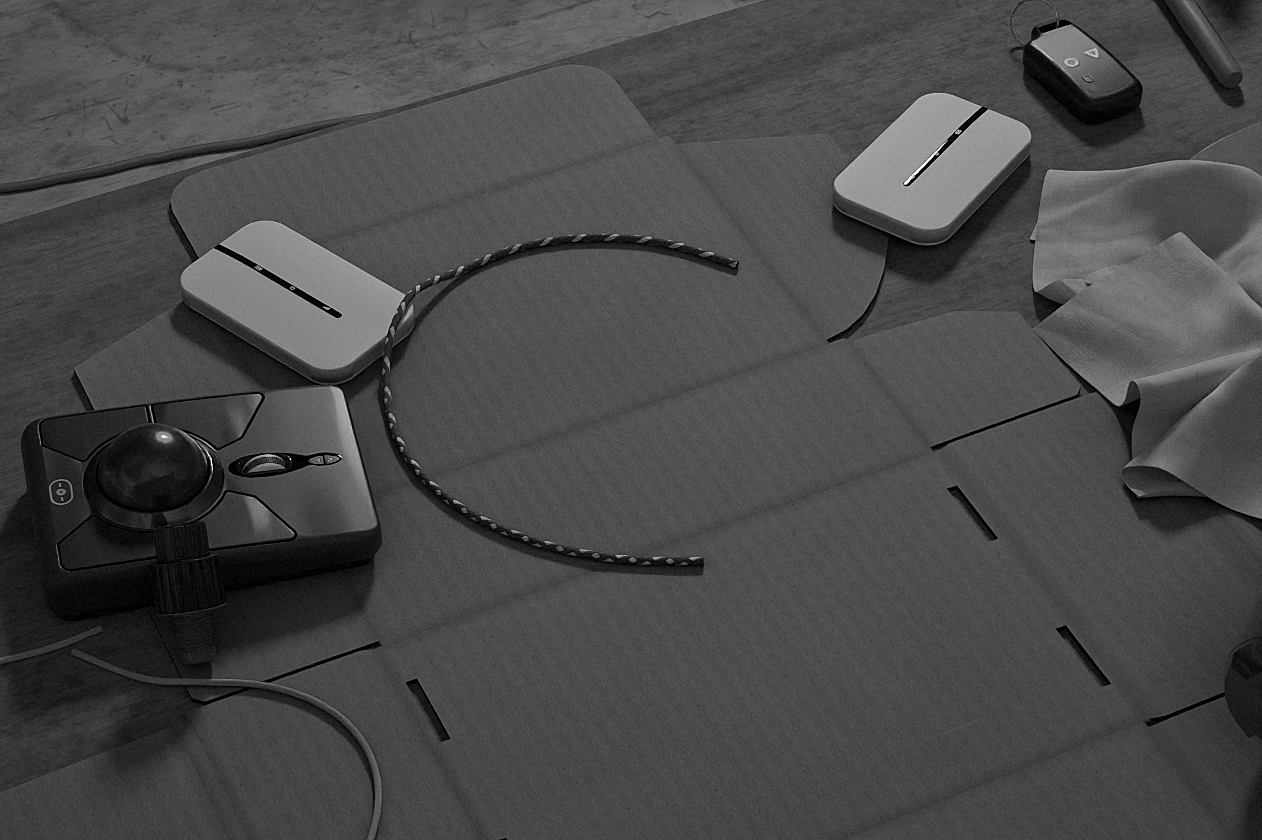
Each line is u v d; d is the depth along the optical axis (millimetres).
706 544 1204
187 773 1119
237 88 2716
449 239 1340
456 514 1216
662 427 1253
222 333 1295
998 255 1336
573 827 1101
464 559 1198
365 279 1303
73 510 1180
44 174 2628
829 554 1200
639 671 1155
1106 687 1149
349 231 1344
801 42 1449
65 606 1164
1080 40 1425
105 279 1325
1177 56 1441
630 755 1125
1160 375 1232
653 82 1427
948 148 1370
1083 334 1289
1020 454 1241
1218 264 1319
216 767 1122
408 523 1213
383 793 1112
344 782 1116
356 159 1381
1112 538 1206
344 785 1115
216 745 1129
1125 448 1243
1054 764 1122
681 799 1110
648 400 1265
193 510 1181
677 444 1245
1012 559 1198
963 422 1255
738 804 1108
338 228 1345
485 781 1116
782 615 1176
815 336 1293
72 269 1330
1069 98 1403
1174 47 1446
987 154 1368
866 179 1351
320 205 1357
